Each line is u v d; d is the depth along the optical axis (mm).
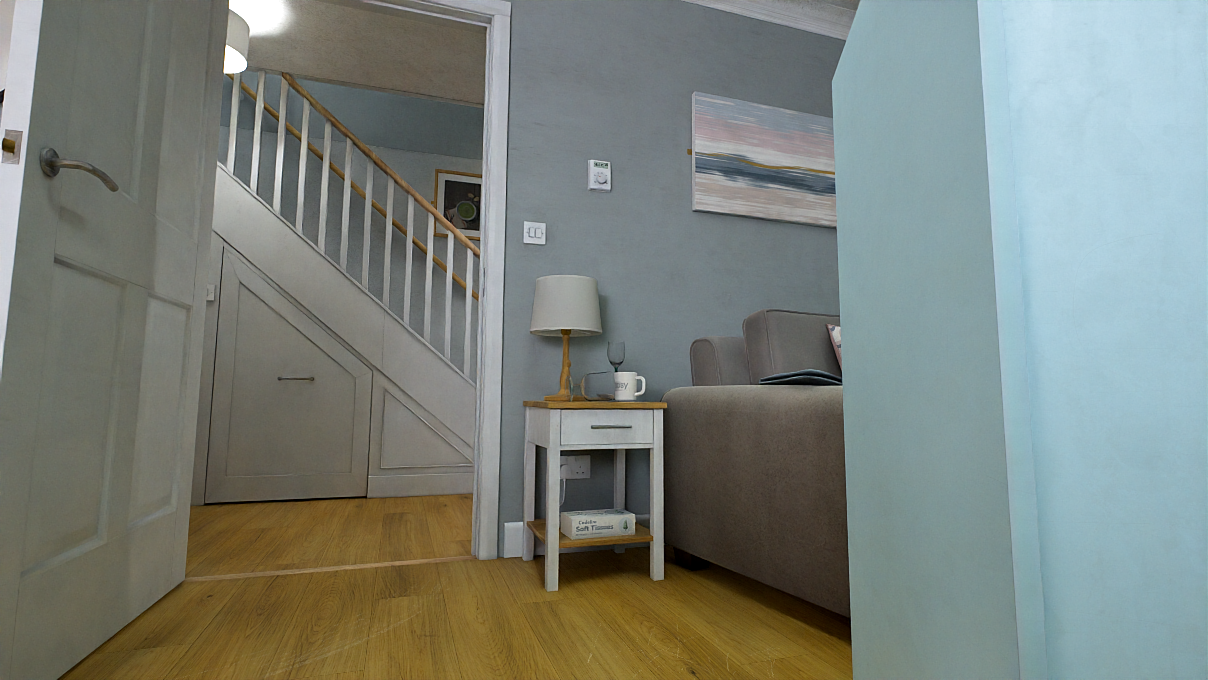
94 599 1300
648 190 2451
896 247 612
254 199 3256
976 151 420
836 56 2845
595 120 2404
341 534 2444
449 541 2341
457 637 1416
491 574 1915
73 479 1209
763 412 1656
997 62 409
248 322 3200
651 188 2456
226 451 3104
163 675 1215
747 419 1709
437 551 2190
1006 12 419
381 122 4389
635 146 2451
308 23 2917
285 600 1660
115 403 1365
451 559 2074
